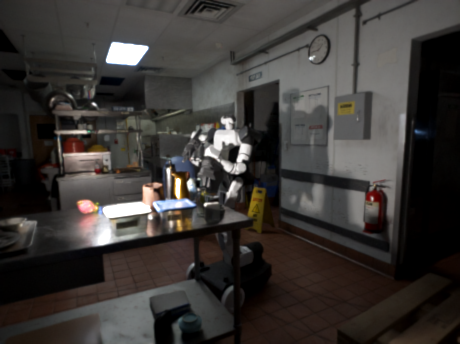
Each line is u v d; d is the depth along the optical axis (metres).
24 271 1.112
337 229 3.130
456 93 3.198
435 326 1.651
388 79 2.505
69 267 1.183
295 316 2.098
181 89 6.660
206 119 6.138
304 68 3.412
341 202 3.079
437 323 1.677
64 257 1.116
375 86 2.619
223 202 2.403
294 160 3.711
